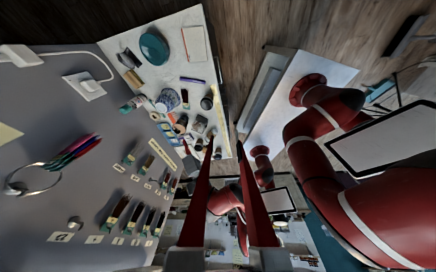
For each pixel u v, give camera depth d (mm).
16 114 266
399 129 316
